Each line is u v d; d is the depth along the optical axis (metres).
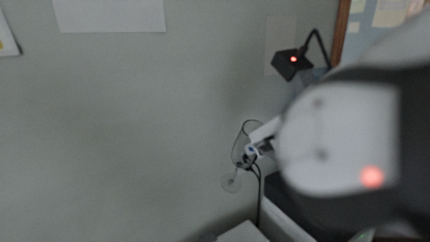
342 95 0.118
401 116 0.089
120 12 0.490
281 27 0.745
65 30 0.450
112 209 0.635
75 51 0.471
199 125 0.699
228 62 0.680
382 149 0.095
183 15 0.564
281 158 0.146
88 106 0.517
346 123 0.109
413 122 0.086
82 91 0.501
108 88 0.527
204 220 0.856
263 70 0.765
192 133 0.695
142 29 0.524
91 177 0.574
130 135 0.592
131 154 0.611
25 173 0.495
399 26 0.189
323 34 0.869
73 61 0.474
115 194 0.625
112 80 0.526
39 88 0.459
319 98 0.129
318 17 0.824
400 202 0.086
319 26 0.842
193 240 0.860
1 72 0.421
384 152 0.095
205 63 0.640
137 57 0.539
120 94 0.546
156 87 0.587
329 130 0.115
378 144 0.097
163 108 0.617
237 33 0.664
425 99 0.086
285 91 0.860
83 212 0.593
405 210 0.086
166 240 0.785
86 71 0.493
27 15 0.415
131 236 0.700
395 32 0.187
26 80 0.444
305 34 0.817
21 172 0.490
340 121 0.112
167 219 0.756
